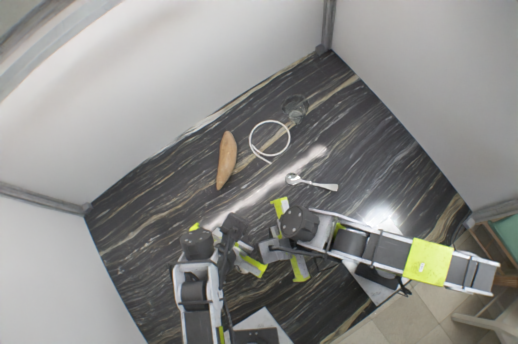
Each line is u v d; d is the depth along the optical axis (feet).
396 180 3.125
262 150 3.235
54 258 2.105
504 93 1.764
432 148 3.054
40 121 1.743
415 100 2.810
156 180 3.144
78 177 2.574
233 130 3.308
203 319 1.414
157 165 3.196
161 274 2.840
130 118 2.512
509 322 3.546
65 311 1.833
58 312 1.748
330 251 1.728
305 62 3.567
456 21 1.753
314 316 2.727
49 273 1.925
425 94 2.609
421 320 4.958
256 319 2.674
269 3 2.444
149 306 2.731
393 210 3.032
